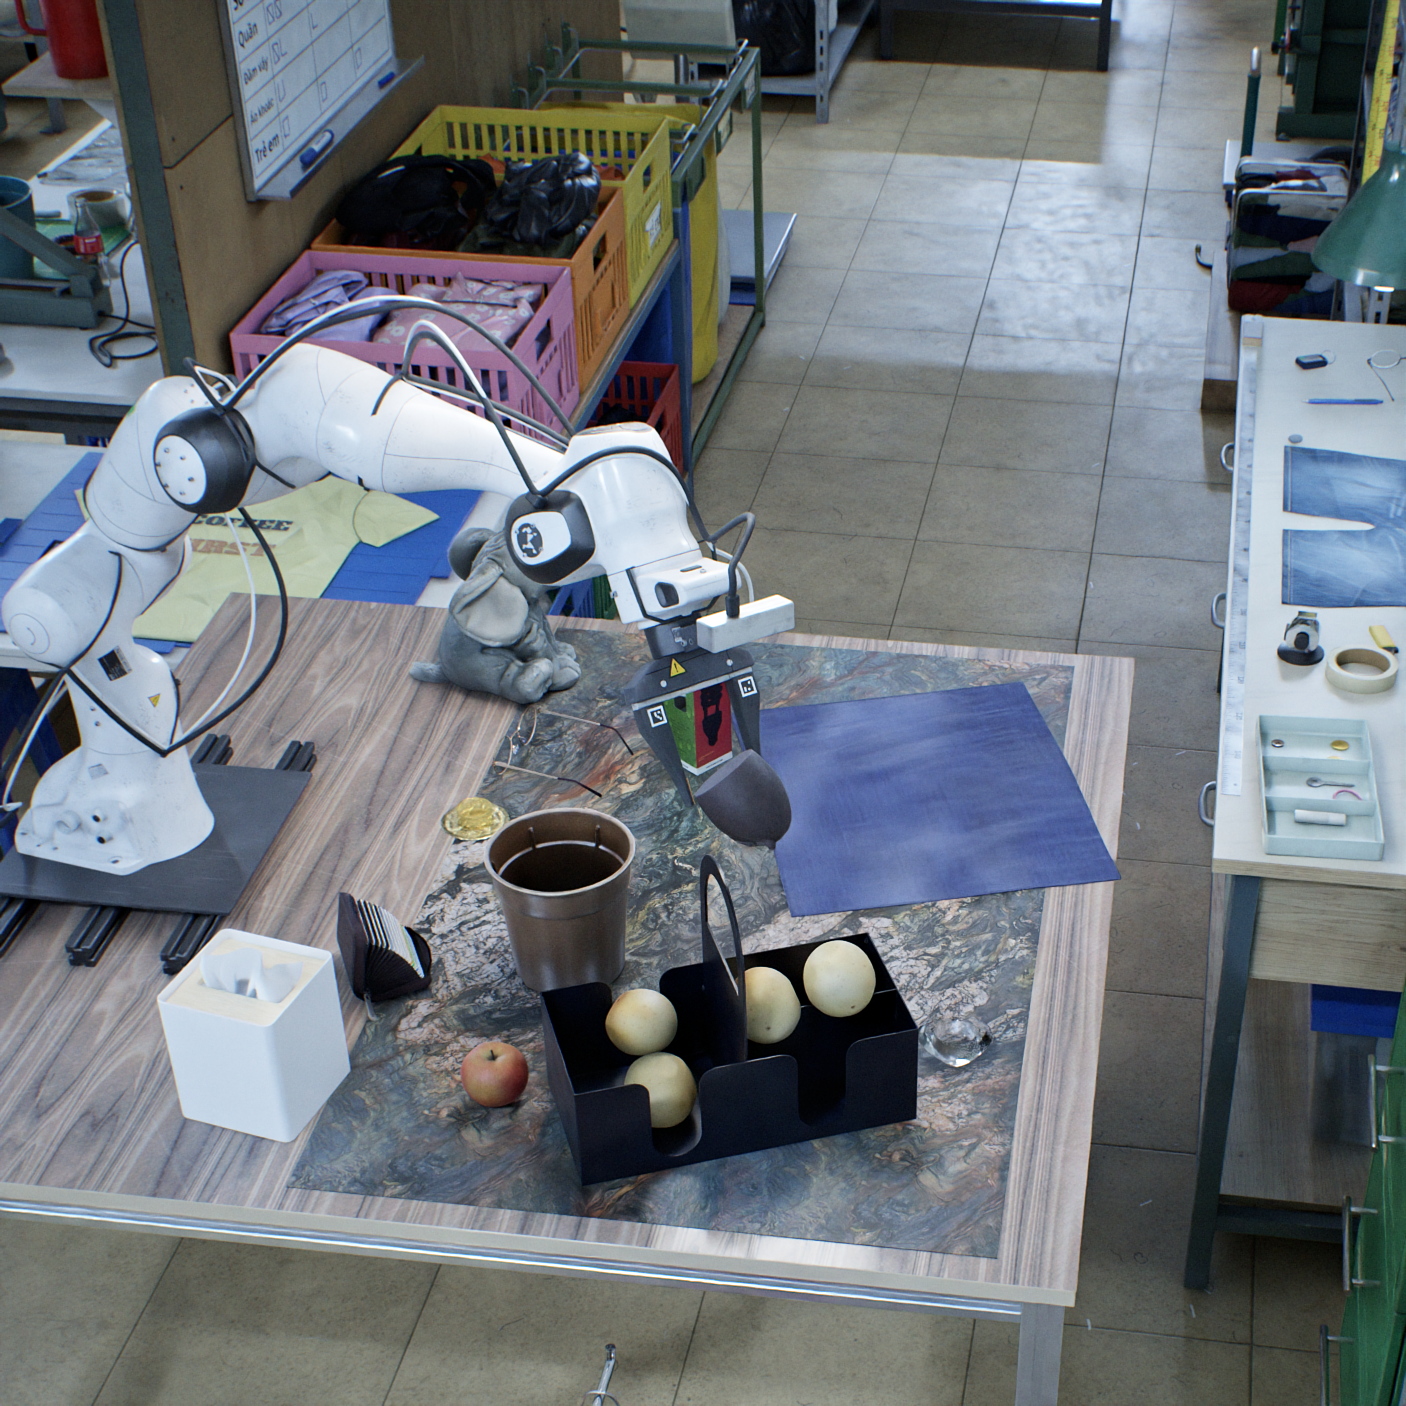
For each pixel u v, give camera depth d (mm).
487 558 3028
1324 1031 3396
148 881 2726
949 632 5101
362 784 2957
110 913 2686
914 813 2909
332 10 4463
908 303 6561
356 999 2613
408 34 4930
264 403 2303
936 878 2799
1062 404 6037
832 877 2800
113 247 4704
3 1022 2576
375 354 4082
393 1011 2595
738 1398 3356
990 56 8366
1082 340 6364
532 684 3067
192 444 2301
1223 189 7119
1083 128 7753
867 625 5123
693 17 5991
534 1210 2345
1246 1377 3395
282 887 2780
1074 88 8085
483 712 3095
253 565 3754
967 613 5168
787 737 3046
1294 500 3848
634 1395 3359
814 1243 2312
